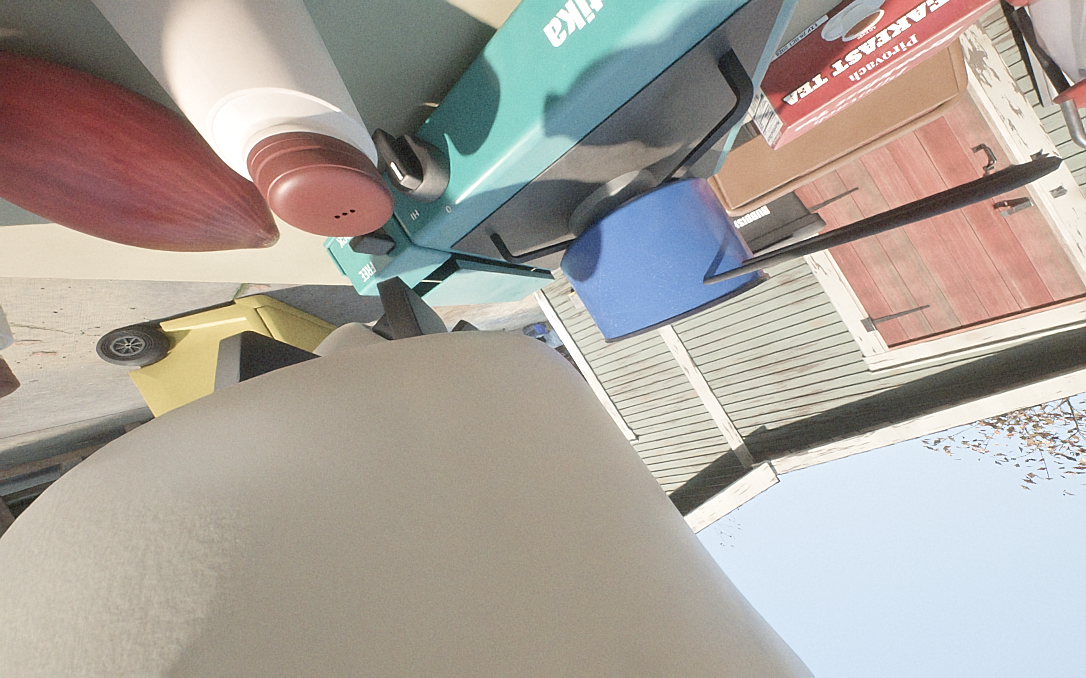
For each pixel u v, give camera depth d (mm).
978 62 1333
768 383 2032
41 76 82
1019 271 1459
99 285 886
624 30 113
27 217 136
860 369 1813
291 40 81
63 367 1187
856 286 1713
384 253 196
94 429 1952
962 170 1446
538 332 8042
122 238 106
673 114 169
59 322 956
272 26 78
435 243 198
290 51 80
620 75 126
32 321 907
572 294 2342
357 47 128
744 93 141
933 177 1489
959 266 1536
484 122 146
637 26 112
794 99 258
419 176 153
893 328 1698
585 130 152
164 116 100
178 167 100
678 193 187
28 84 80
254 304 1251
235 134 79
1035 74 1269
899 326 1686
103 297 936
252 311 1244
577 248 221
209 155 108
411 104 162
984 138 1394
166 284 997
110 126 89
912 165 1506
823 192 1663
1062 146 1317
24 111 80
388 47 132
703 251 187
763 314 1929
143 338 1114
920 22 215
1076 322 1416
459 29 137
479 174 156
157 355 1124
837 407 1912
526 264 328
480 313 3746
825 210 1680
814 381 1924
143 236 106
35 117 81
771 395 2037
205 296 1143
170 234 109
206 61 71
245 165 82
